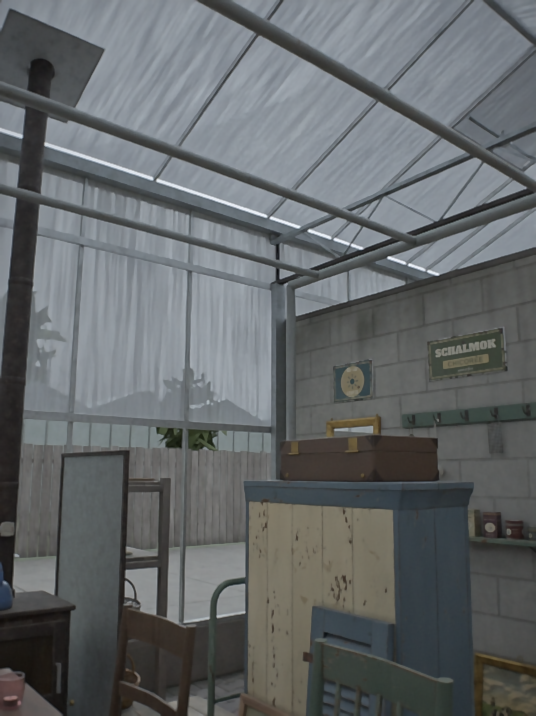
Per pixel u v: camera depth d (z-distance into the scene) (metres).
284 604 2.123
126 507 2.793
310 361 4.416
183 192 4.273
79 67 3.310
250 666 2.227
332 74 2.031
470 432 3.326
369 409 3.920
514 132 3.227
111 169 3.939
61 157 3.730
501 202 3.248
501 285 3.279
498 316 3.272
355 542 1.903
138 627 1.786
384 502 1.831
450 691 1.042
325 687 1.865
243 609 5.963
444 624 1.854
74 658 3.053
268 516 2.246
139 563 3.096
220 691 3.675
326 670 1.293
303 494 2.112
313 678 1.300
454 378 3.446
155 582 7.396
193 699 3.070
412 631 1.759
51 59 3.229
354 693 1.786
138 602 3.280
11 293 2.989
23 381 2.951
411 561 1.796
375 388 3.904
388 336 3.865
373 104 3.978
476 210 3.366
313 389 4.355
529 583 2.962
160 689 3.063
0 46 3.096
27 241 3.047
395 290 3.854
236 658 4.064
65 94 3.437
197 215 4.487
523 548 3.010
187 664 1.563
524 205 3.027
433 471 2.054
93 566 2.989
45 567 8.427
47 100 2.223
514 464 3.103
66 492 3.365
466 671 1.893
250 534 2.316
